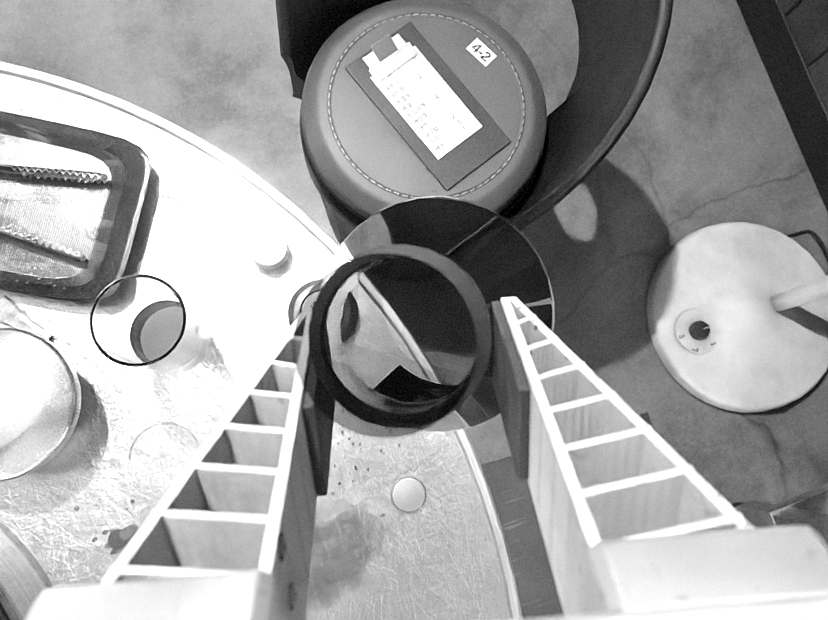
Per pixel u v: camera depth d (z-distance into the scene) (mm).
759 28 1442
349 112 916
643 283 1367
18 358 514
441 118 922
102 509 559
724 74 1455
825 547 79
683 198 1402
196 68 1358
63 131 591
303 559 107
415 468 585
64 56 1339
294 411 113
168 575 84
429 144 914
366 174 905
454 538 579
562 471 97
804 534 80
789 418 1349
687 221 1395
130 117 612
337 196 933
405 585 570
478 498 586
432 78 930
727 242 1357
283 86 1367
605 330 1345
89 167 595
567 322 1341
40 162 593
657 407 1330
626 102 752
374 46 916
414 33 938
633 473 107
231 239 603
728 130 1435
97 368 576
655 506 97
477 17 957
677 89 1440
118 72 1343
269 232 588
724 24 1473
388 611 565
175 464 569
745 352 1313
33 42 1338
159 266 594
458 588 573
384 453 585
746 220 1407
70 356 576
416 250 118
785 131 1446
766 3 1403
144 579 81
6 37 1335
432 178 912
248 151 1340
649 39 733
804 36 1337
